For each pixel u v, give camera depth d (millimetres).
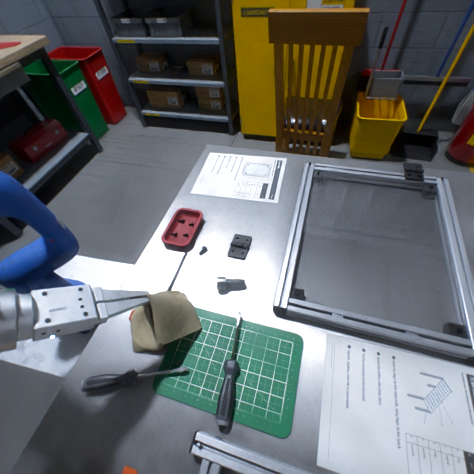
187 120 2699
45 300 345
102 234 1848
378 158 2085
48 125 2114
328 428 434
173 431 448
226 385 460
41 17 2341
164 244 693
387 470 398
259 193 780
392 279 584
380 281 583
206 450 406
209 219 733
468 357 470
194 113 2455
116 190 2122
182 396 476
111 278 833
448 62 1885
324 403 455
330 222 694
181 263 646
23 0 2186
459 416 430
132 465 425
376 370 479
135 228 1858
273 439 431
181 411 465
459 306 525
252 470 388
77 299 368
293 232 646
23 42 1703
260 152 900
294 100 1835
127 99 2910
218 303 581
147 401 478
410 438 418
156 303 449
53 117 2480
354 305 555
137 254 1720
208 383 485
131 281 632
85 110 2388
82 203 2060
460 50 1635
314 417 445
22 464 437
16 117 2300
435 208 695
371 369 481
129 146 2492
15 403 1247
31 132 2055
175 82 2205
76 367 523
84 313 357
